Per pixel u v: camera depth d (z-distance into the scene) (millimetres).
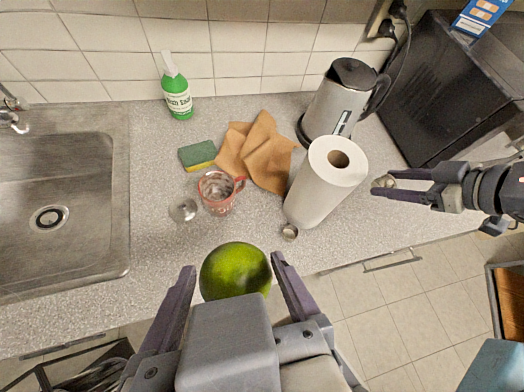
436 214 650
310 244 554
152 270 476
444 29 553
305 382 80
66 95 614
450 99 562
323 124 602
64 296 436
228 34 574
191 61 611
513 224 1513
